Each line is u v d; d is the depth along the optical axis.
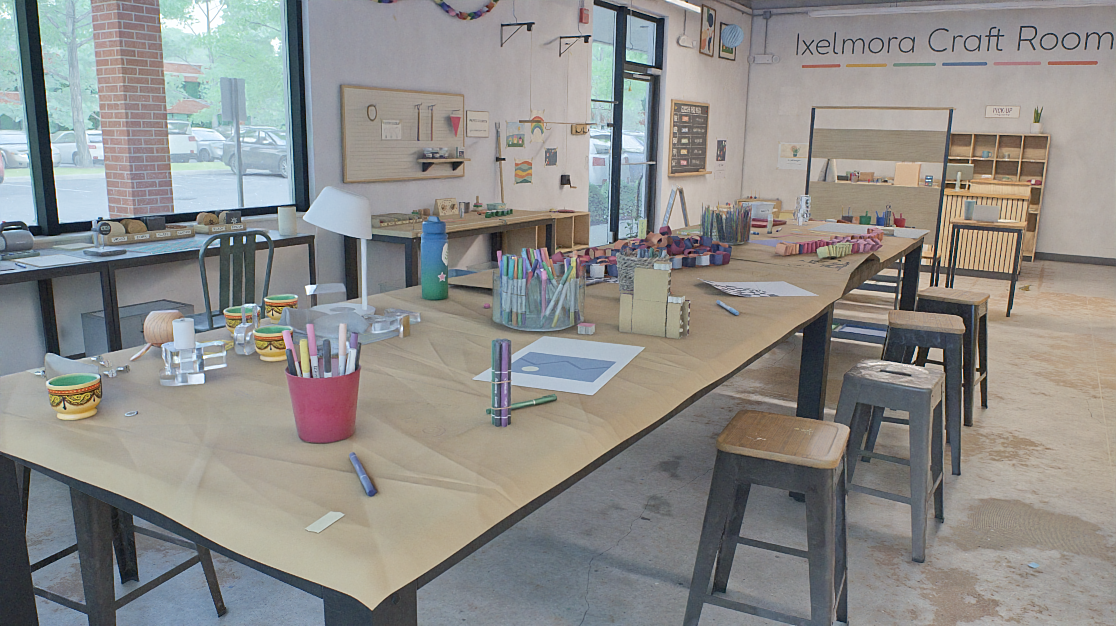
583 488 3.390
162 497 1.209
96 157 30.636
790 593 2.627
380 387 1.726
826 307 2.971
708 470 3.597
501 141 7.029
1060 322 6.743
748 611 2.166
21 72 3.866
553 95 7.629
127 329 3.882
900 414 4.379
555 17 7.486
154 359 1.896
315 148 5.304
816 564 2.075
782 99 11.830
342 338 1.469
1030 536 3.026
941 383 2.957
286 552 1.065
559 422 1.539
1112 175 9.888
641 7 8.894
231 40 33.020
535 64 7.312
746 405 4.484
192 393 1.659
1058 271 9.513
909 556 2.872
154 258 3.774
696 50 10.299
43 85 3.878
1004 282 8.658
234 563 2.736
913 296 5.122
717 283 3.013
